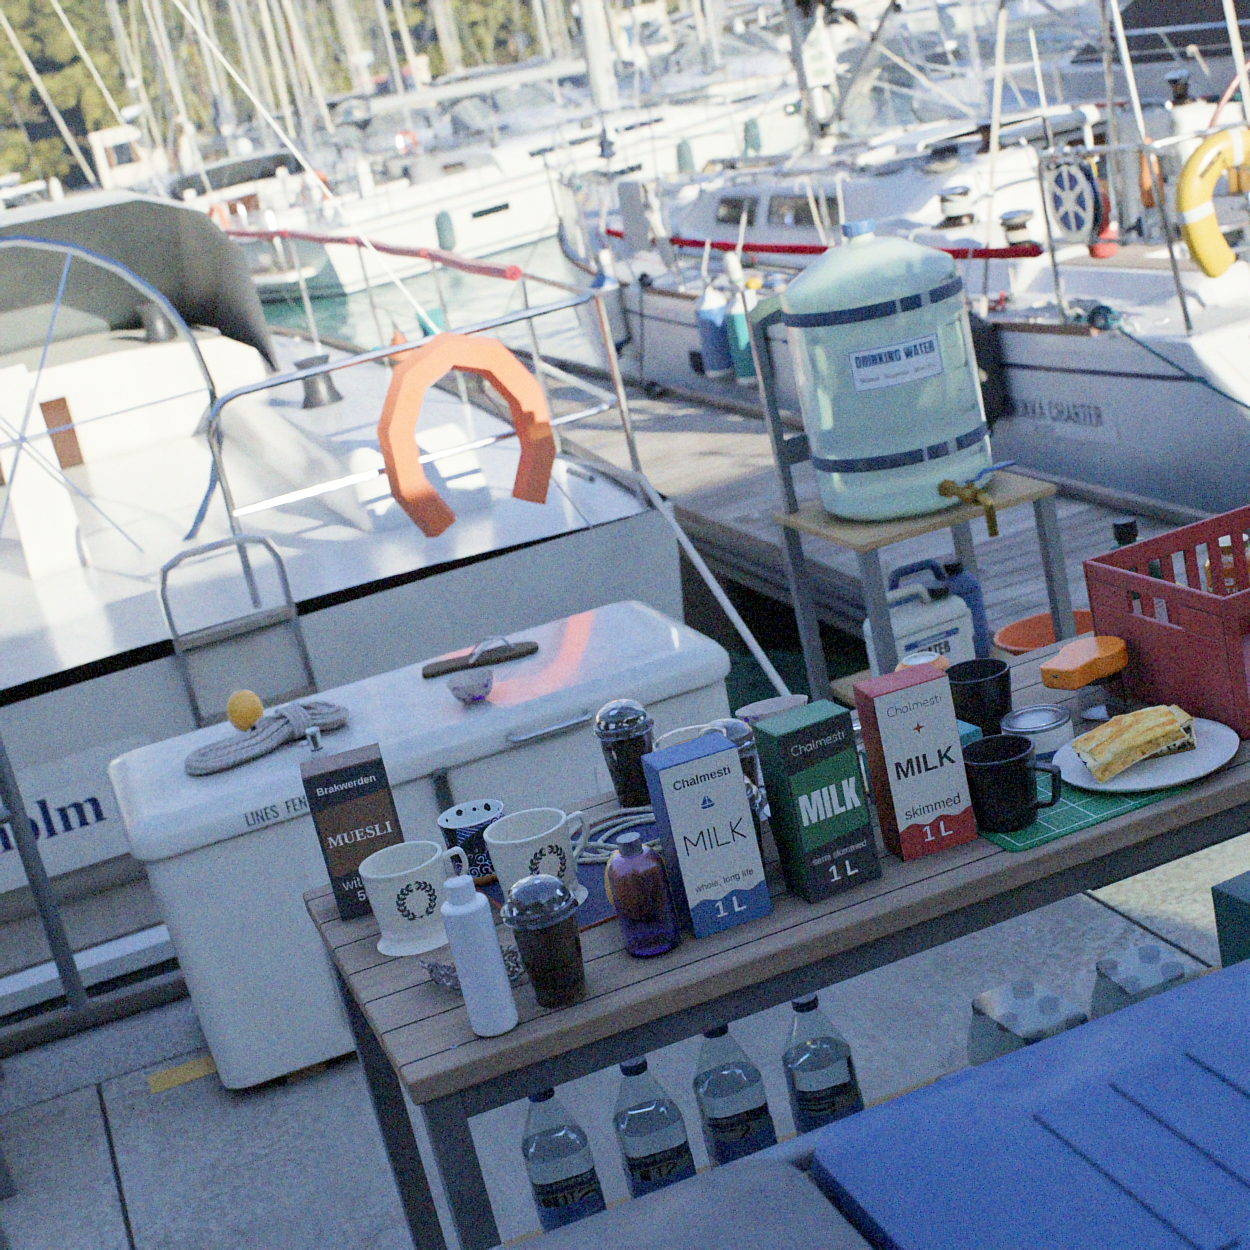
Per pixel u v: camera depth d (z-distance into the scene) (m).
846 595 6.549
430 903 2.353
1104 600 2.617
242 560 5.498
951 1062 3.533
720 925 2.233
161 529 6.922
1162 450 7.337
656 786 2.198
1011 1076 1.660
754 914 2.242
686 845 2.201
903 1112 1.647
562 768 4.021
